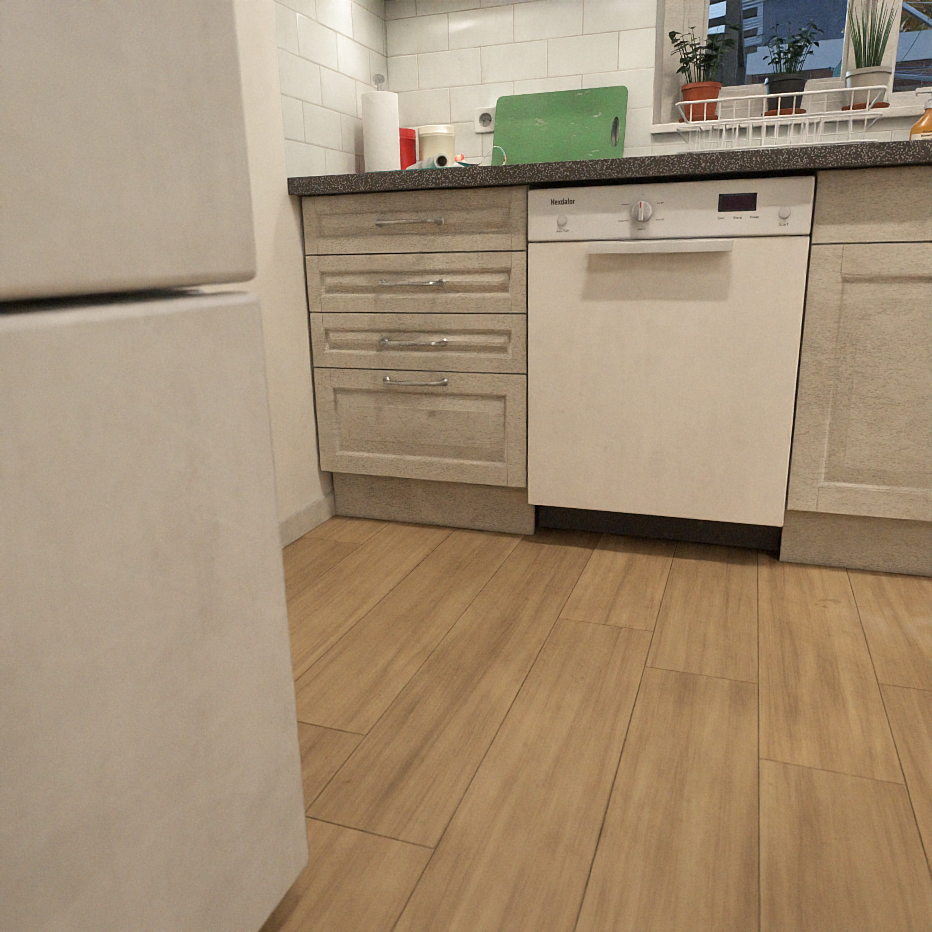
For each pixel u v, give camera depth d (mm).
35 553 523
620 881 933
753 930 863
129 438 596
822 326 1639
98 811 593
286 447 2010
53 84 510
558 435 1886
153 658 638
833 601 1648
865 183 1548
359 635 1547
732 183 1616
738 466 1761
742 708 1276
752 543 1913
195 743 697
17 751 521
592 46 2183
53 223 518
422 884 935
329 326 2034
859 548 1788
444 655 1463
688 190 1647
